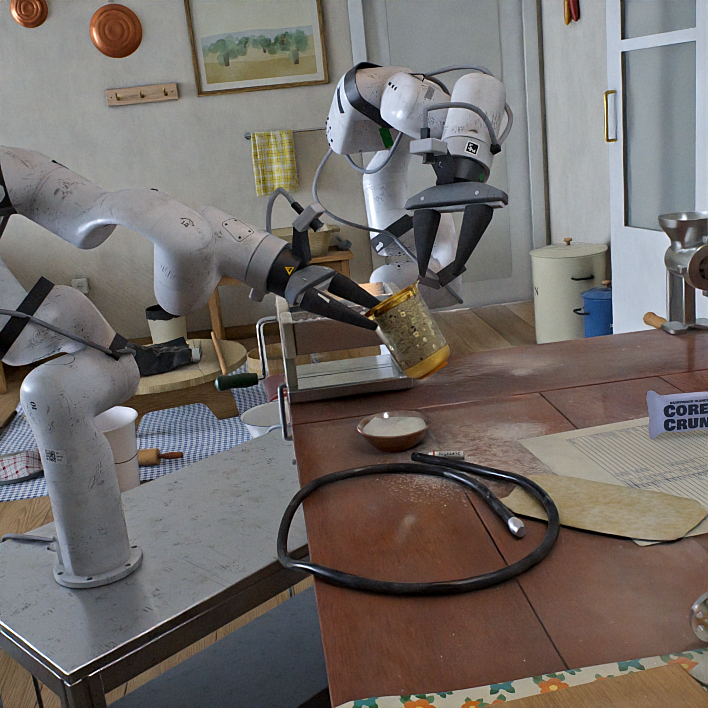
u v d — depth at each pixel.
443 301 1.661
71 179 1.151
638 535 0.839
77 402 1.178
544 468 1.020
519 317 4.767
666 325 1.524
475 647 0.704
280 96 4.629
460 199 1.170
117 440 2.858
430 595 0.784
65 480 1.206
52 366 1.185
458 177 1.171
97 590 1.224
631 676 0.626
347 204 4.814
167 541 1.347
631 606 0.737
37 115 4.513
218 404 3.604
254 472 1.575
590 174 4.285
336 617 0.766
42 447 1.203
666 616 0.719
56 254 4.701
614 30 3.304
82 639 1.109
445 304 1.671
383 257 4.901
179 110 4.588
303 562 0.849
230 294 4.865
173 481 1.572
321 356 4.410
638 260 3.417
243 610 1.225
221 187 4.712
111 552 1.250
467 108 1.147
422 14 4.622
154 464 3.188
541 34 4.704
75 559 1.240
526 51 4.705
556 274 3.972
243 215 4.763
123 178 4.642
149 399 3.508
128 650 1.097
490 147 1.190
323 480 1.024
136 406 3.498
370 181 1.650
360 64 1.491
